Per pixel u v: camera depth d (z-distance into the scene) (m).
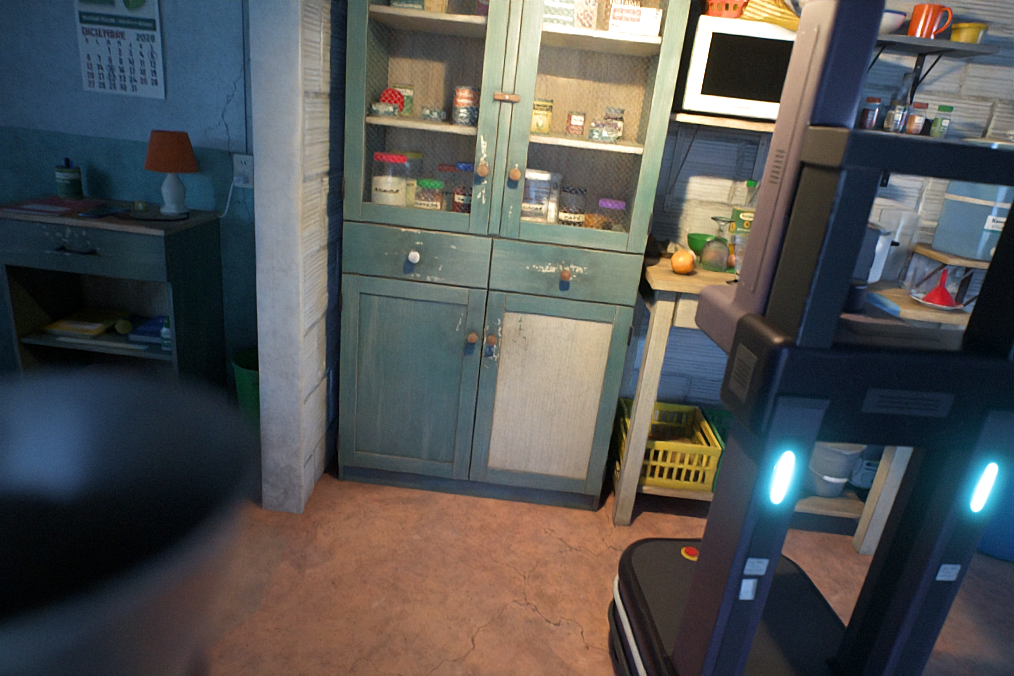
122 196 2.348
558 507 2.195
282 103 1.600
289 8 1.525
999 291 0.995
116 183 2.332
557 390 2.031
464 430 2.089
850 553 2.124
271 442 1.931
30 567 0.232
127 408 0.237
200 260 2.251
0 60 2.210
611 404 2.030
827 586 1.954
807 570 2.017
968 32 1.872
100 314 2.419
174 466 0.235
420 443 2.122
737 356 1.038
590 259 1.877
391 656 1.541
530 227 1.855
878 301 1.833
